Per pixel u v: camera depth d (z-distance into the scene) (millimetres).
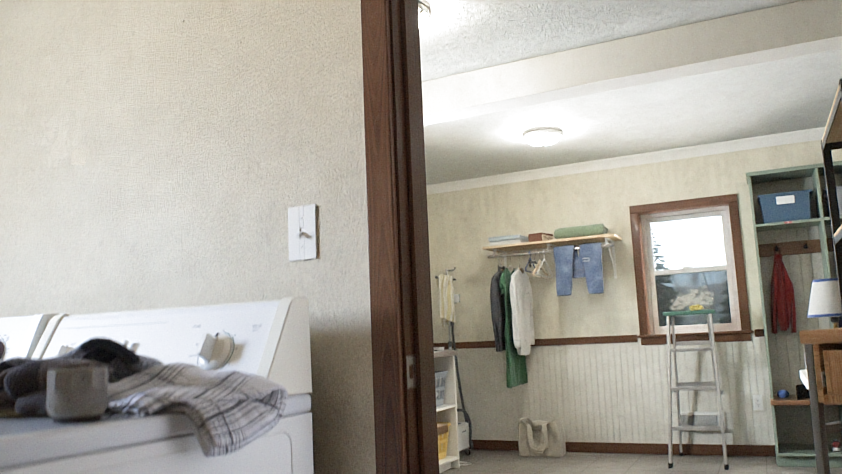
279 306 1272
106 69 1786
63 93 1857
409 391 1310
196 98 1627
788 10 3093
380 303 1326
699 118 4811
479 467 5308
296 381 1256
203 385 1087
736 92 4292
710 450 5298
